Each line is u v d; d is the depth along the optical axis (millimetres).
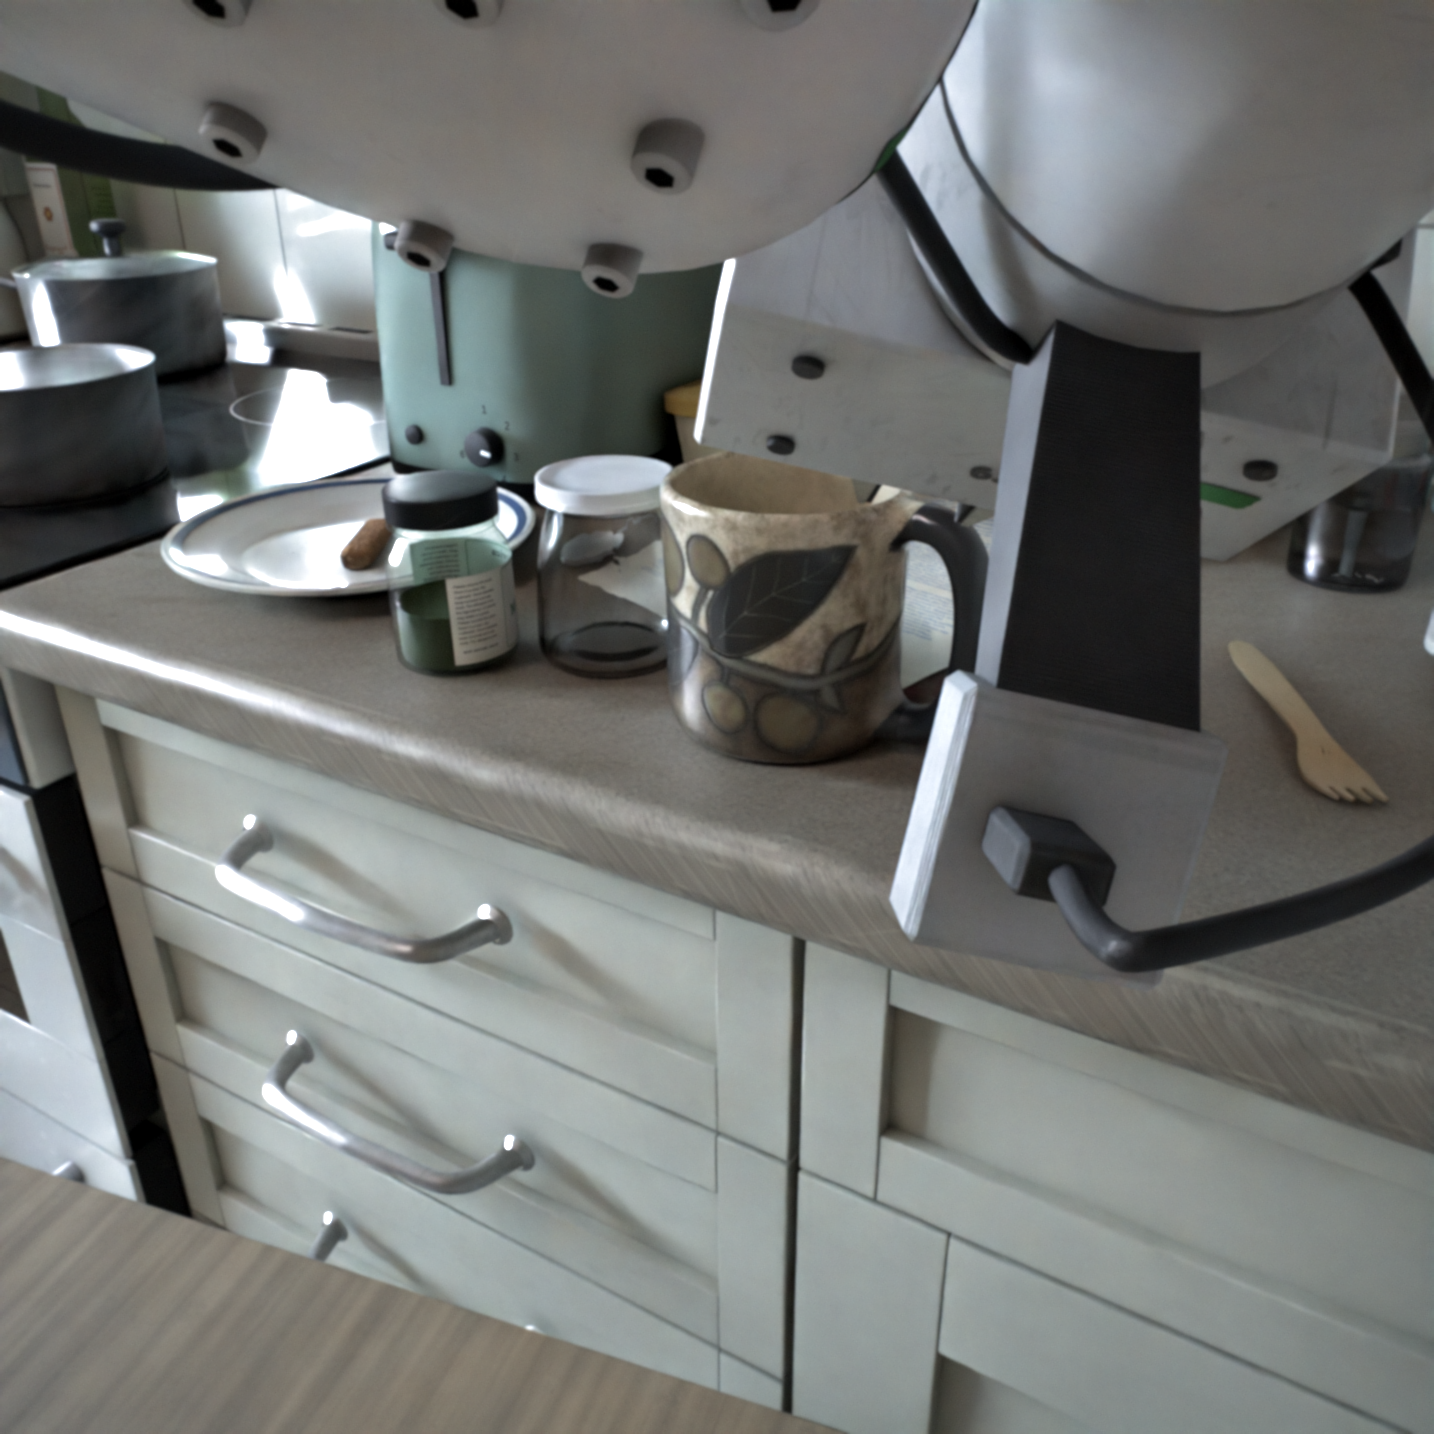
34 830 750
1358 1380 452
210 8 86
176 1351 475
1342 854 444
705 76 89
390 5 85
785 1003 525
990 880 170
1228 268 167
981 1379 564
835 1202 556
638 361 821
